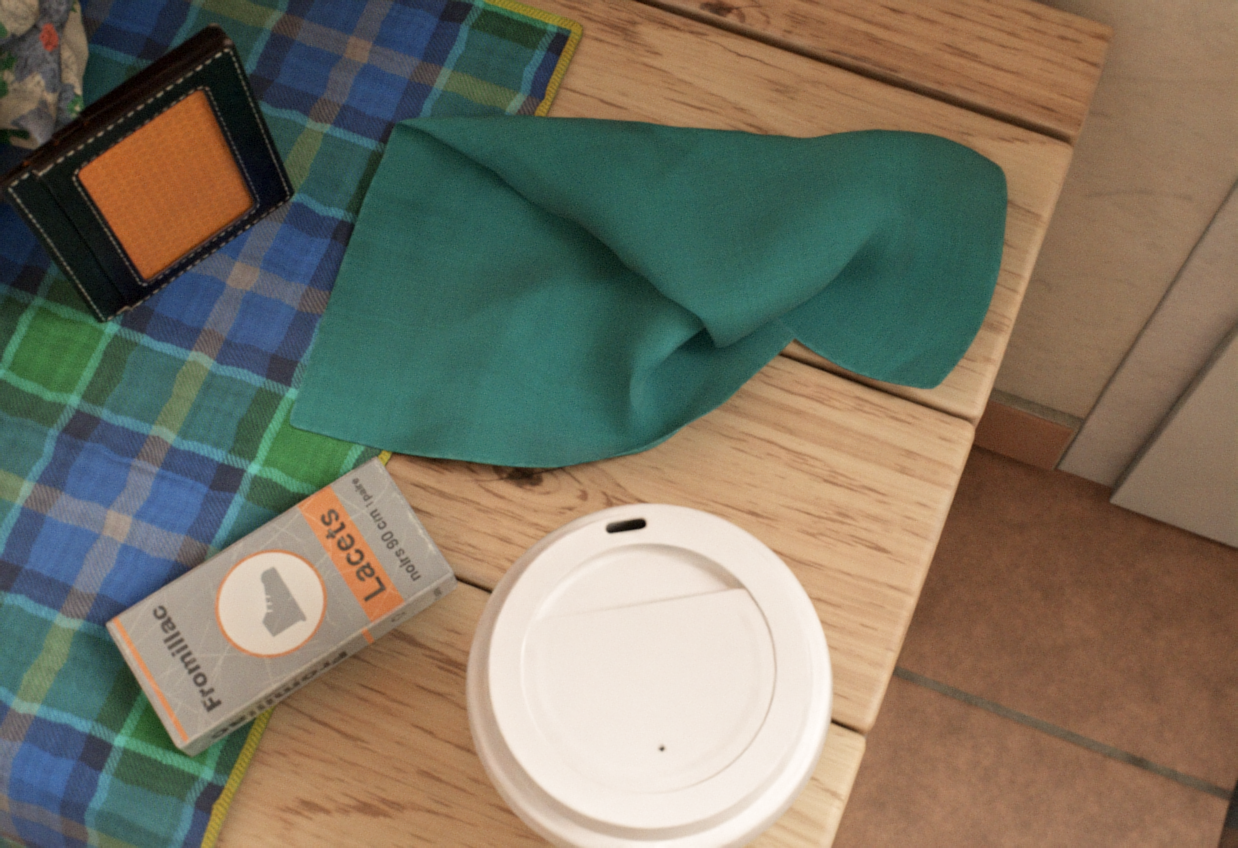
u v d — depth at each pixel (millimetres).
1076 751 1037
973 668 1054
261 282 628
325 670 579
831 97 649
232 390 615
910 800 1030
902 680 1053
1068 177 802
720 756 447
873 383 616
